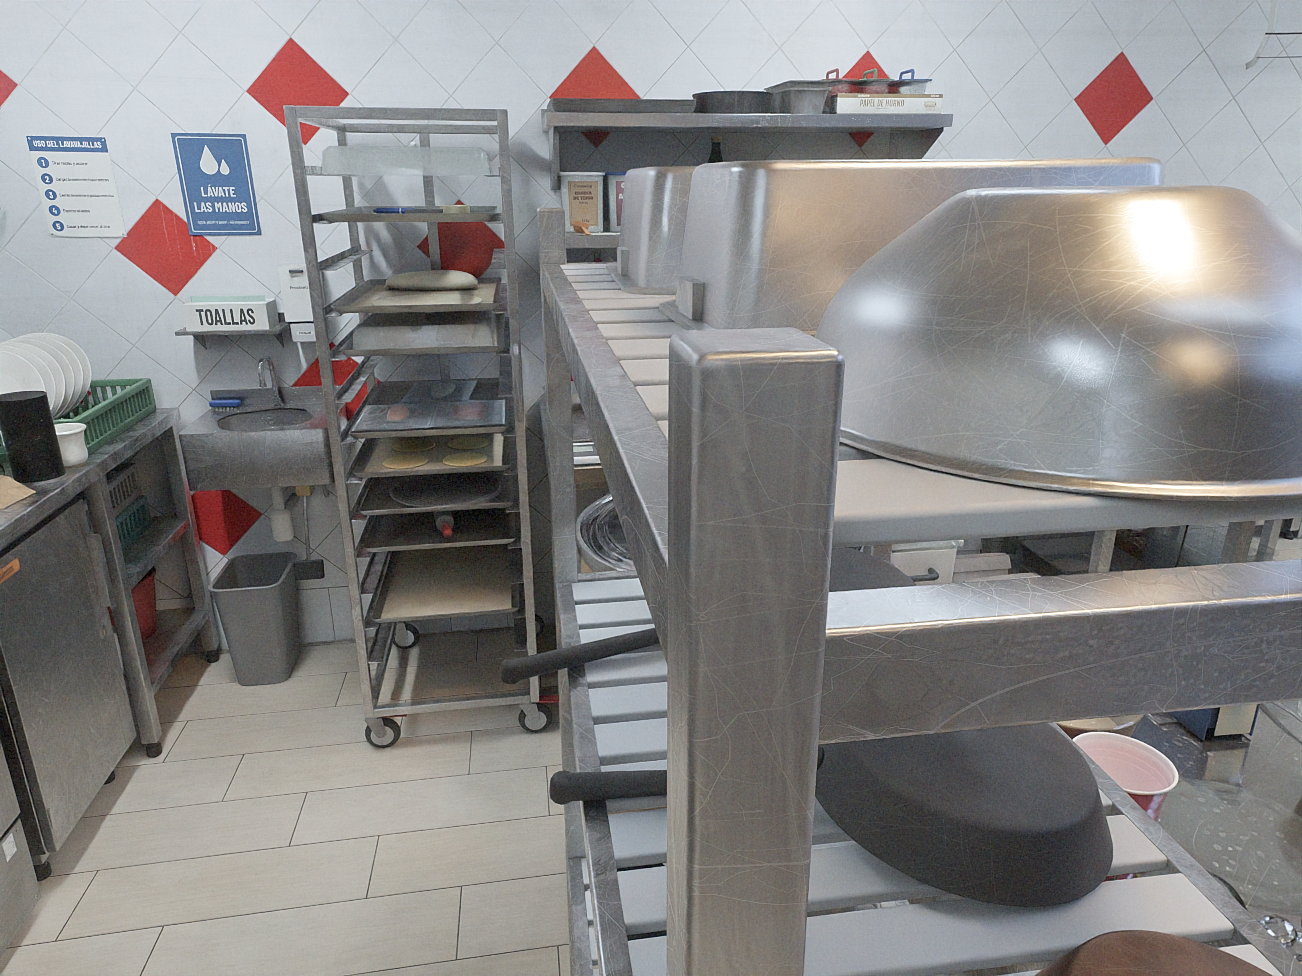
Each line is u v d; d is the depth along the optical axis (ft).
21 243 8.322
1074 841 2.041
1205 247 0.893
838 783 2.208
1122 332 0.857
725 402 0.530
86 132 8.109
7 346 7.628
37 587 6.445
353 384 7.584
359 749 8.199
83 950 6.139
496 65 8.437
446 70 8.385
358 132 8.199
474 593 8.281
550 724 8.547
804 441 0.546
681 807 0.656
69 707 6.799
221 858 6.920
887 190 1.670
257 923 6.320
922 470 0.932
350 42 8.190
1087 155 9.635
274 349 8.970
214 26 7.991
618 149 8.853
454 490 7.942
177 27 7.952
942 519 0.830
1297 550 12.514
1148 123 9.626
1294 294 0.873
